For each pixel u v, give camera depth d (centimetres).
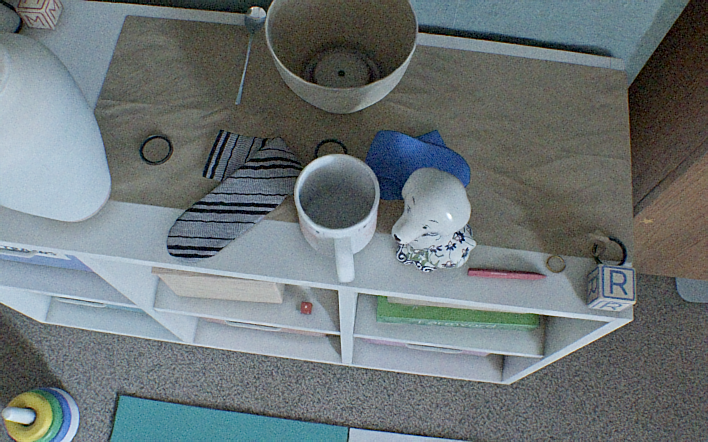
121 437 119.9
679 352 128.4
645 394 125.2
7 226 69.9
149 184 72.0
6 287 96.3
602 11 74.5
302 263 69.1
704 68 77.7
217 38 79.3
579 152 74.5
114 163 72.8
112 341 127.0
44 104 51.4
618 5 73.1
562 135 75.3
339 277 62.8
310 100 68.7
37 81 51.4
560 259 69.8
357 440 120.8
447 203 54.8
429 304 90.0
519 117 76.0
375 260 69.4
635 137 98.8
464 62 78.7
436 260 65.4
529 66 78.7
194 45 78.8
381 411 123.4
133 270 85.4
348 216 70.2
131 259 68.9
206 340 120.8
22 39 53.2
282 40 72.6
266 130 74.7
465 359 120.5
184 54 78.3
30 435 110.5
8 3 80.6
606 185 73.1
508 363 115.9
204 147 73.8
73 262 92.1
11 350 125.8
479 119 75.8
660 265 114.1
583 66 78.9
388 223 70.8
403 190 57.6
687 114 81.4
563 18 76.6
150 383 124.3
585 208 72.0
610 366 127.2
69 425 117.4
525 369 103.4
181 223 70.1
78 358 125.6
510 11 76.8
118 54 78.2
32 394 113.3
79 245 69.3
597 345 128.7
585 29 77.9
